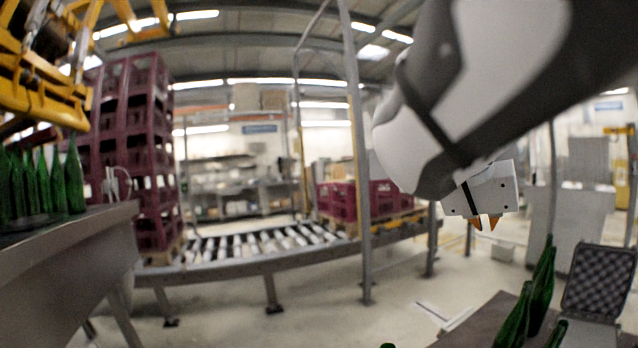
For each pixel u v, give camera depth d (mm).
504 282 1598
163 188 1755
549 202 1417
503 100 51
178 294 2009
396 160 159
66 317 251
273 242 3776
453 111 77
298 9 4402
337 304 1859
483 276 1824
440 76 71
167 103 1923
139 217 1493
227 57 7035
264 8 4187
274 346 1348
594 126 2374
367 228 1755
